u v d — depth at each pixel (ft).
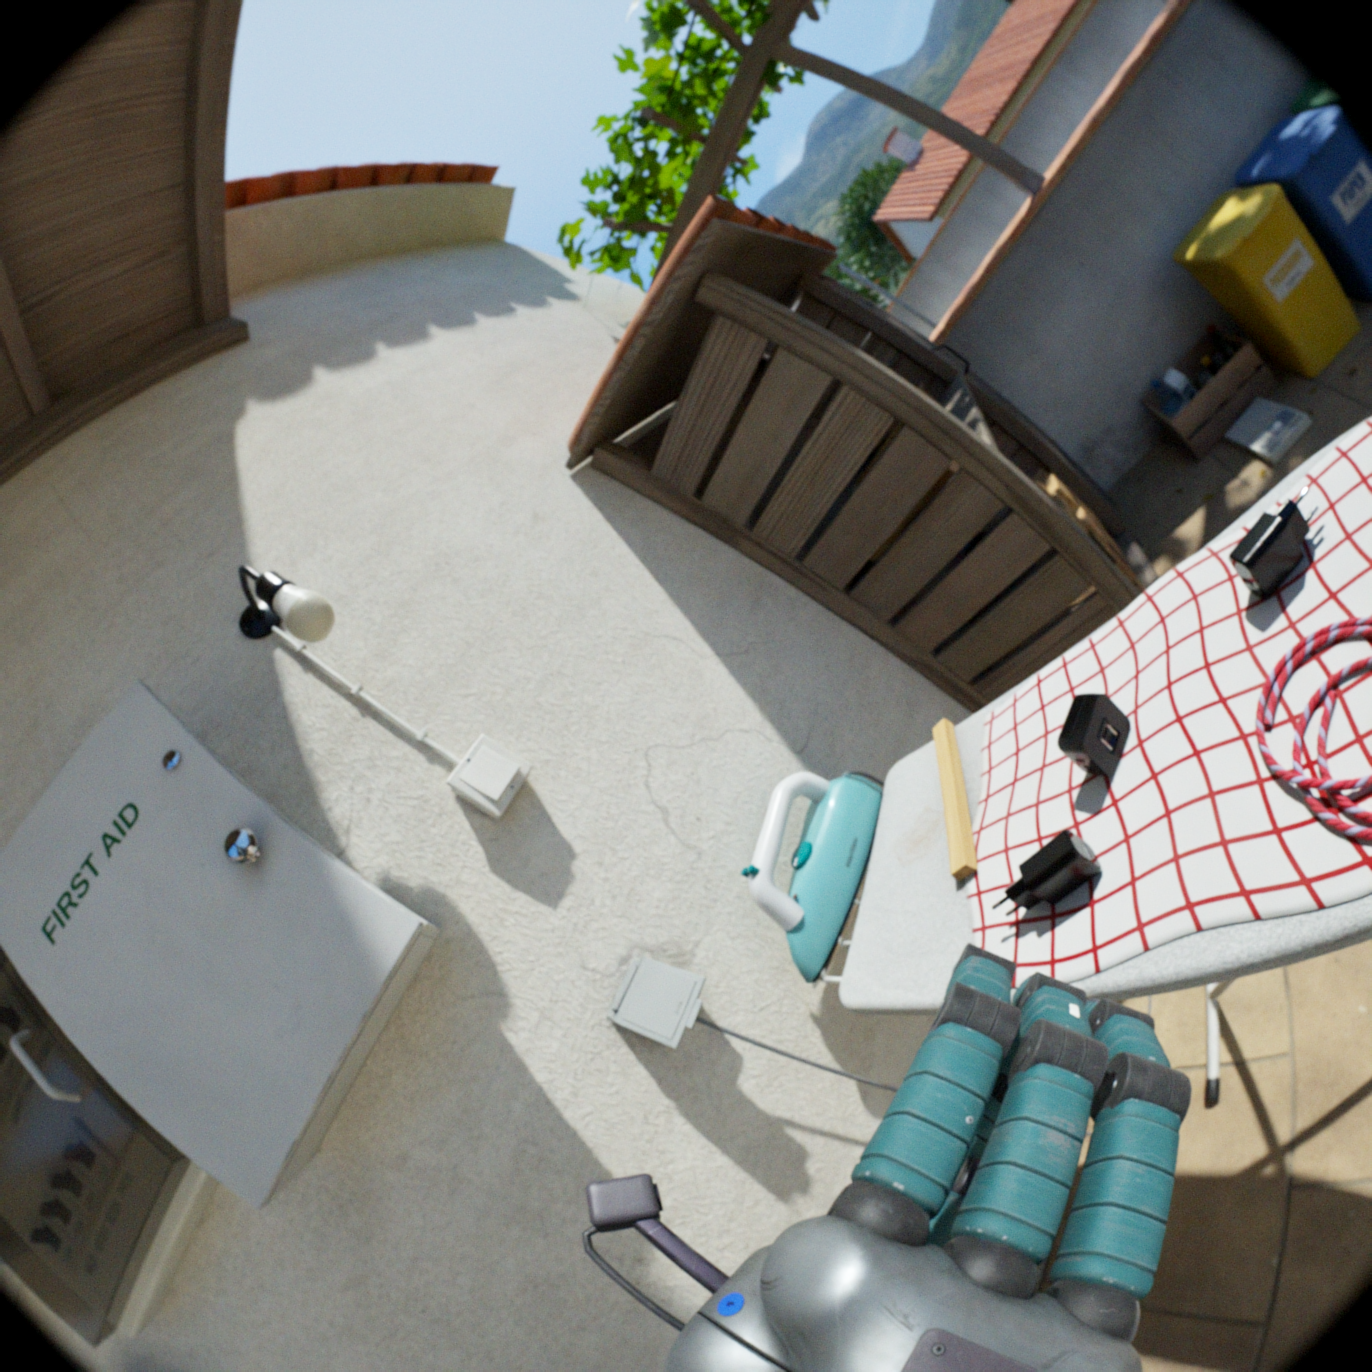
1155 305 3.105
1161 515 3.886
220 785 1.133
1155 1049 0.357
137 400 2.067
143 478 1.869
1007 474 2.197
